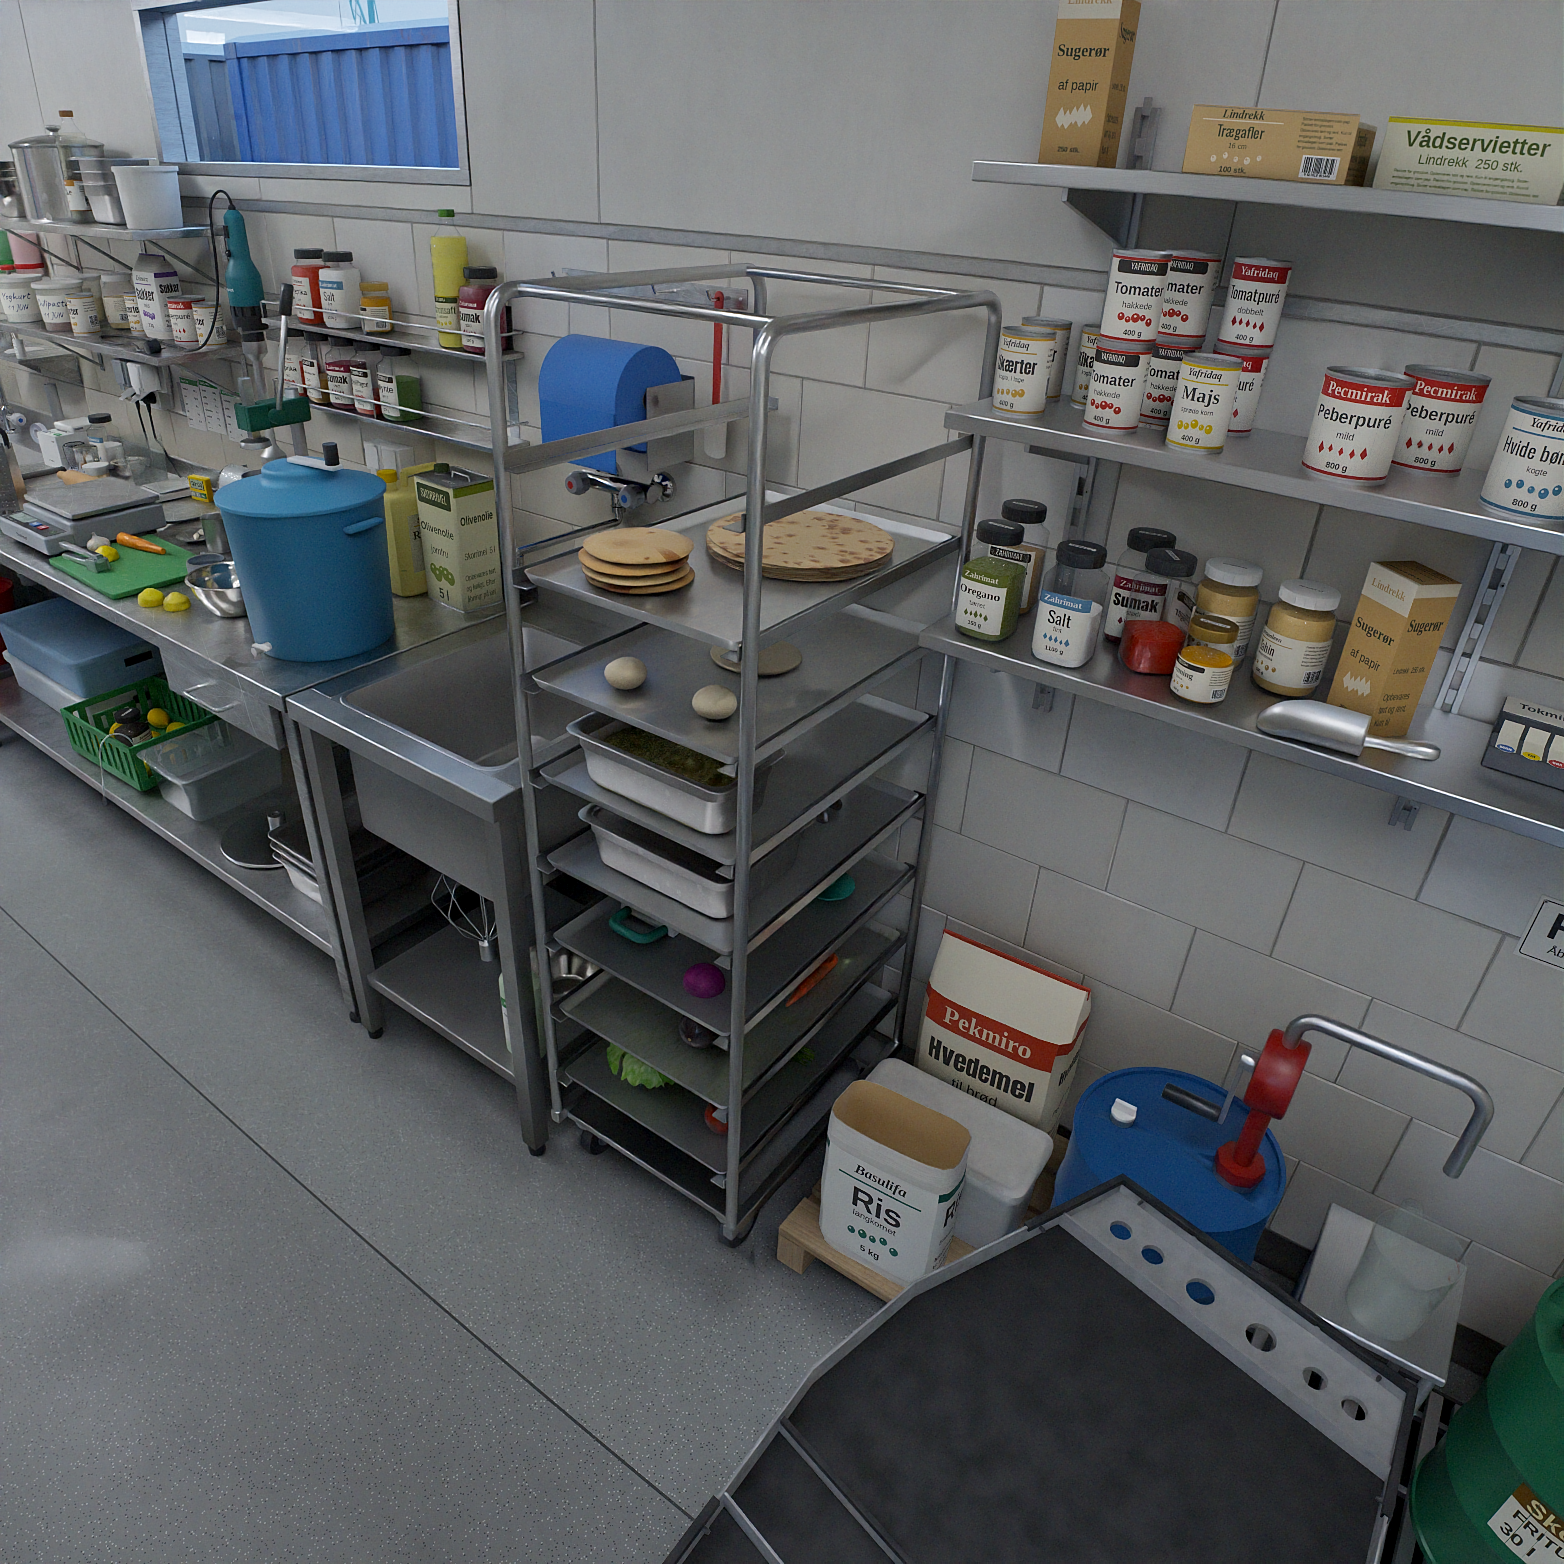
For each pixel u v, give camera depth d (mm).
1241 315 1335
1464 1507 1416
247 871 2673
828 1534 980
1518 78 1162
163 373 2772
